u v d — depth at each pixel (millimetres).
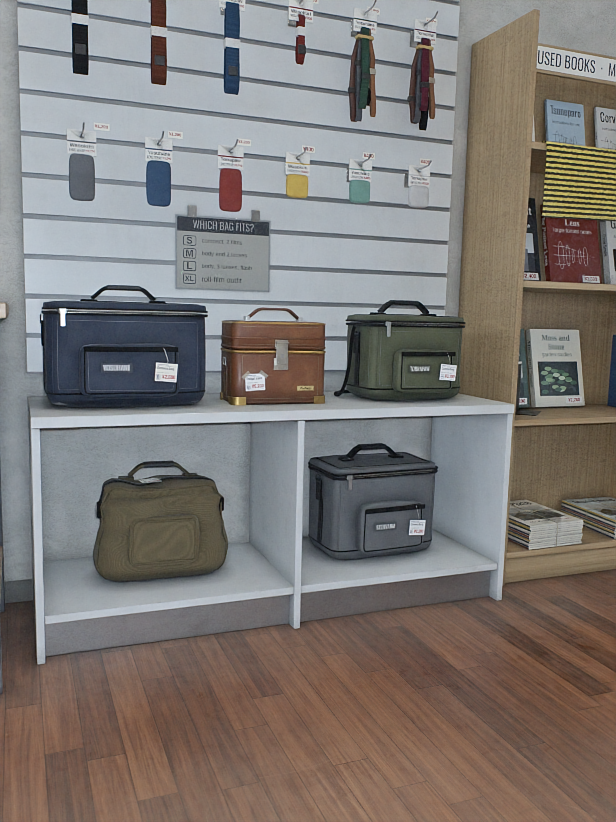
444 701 1554
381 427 2355
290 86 2091
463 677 1659
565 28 2404
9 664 1670
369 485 2055
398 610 2026
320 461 2122
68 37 1863
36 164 1875
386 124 2199
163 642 1798
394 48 2177
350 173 2110
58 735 1397
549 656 1772
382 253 2250
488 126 2217
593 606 2087
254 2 2024
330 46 2107
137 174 1966
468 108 2317
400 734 1428
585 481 2668
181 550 1857
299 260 2158
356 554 2072
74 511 2047
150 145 1905
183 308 1780
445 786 1273
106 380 1705
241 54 2021
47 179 1889
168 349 1738
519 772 1317
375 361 1995
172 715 1476
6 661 1683
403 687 1608
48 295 1935
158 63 1870
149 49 1935
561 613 2032
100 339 1721
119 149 1941
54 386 1709
